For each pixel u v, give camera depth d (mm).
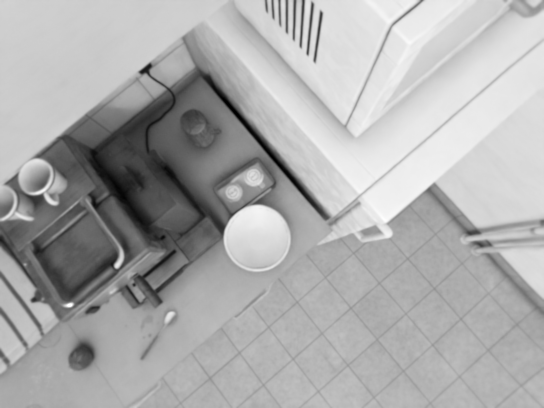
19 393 843
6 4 219
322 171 640
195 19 333
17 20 227
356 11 333
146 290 691
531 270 1499
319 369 1666
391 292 1702
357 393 1640
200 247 823
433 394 1620
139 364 838
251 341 1703
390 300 1696
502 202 1349
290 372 1671
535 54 564
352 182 549
